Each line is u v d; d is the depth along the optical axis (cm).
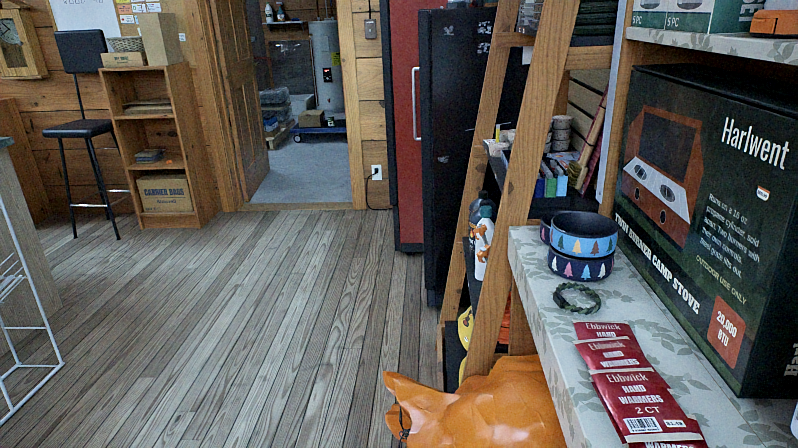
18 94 355.8
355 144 353.6
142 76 344.6
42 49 342.4
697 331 70.7
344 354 216.4
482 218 158.4
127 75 339.5
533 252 100.0
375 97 341.8
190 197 346.2
